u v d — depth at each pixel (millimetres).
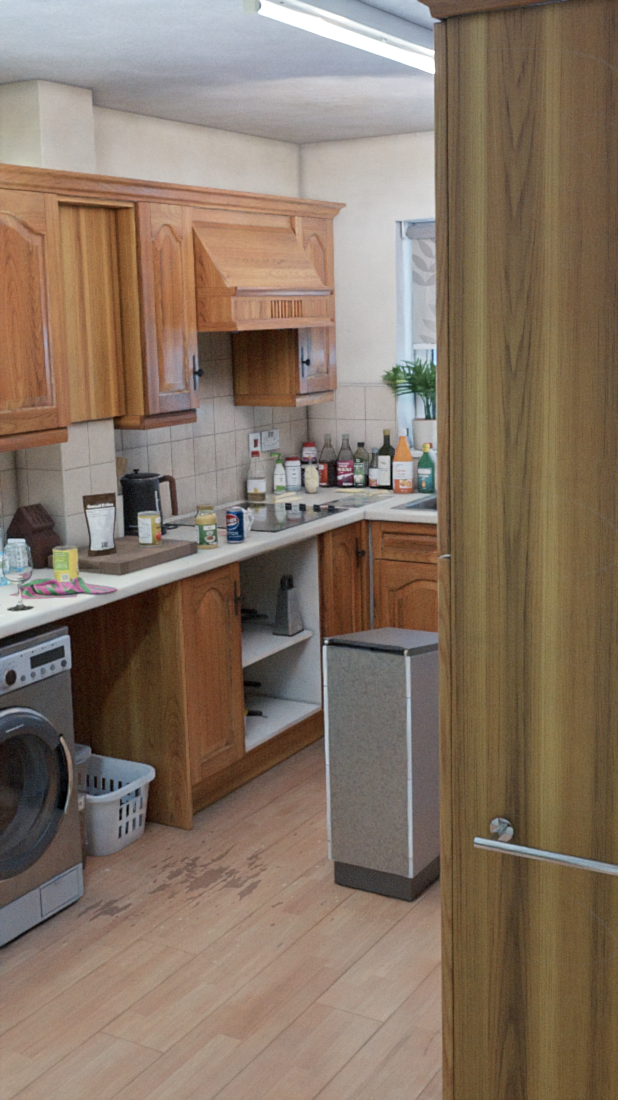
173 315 4466
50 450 4214
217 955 3460
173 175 4955
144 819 4255
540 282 1570
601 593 1599
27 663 3507
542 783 1686
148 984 3320
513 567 1654
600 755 1637
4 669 3413
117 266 4336
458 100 1583
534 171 1550
